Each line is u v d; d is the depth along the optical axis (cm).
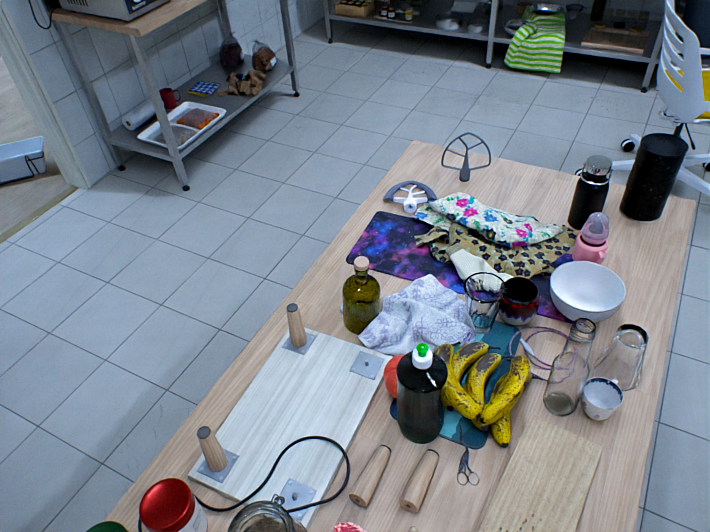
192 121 322.2
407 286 132.8
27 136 371.7
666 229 142.8
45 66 282.8
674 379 210.3
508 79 385.1
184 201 309.8
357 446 106.0
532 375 112.9
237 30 397.5
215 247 280.6
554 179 160.7
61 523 187.0
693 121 238.9
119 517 99.5
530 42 372.8
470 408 102.6
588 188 136.4
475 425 105.3
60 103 295.4
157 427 209.9
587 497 96.6
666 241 139.8
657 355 116.1
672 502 179.0
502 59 407.2
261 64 363.8
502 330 122.8
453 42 433.3
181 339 239.5
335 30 465.1
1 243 293.7
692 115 236.9
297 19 455.9
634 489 97.1
